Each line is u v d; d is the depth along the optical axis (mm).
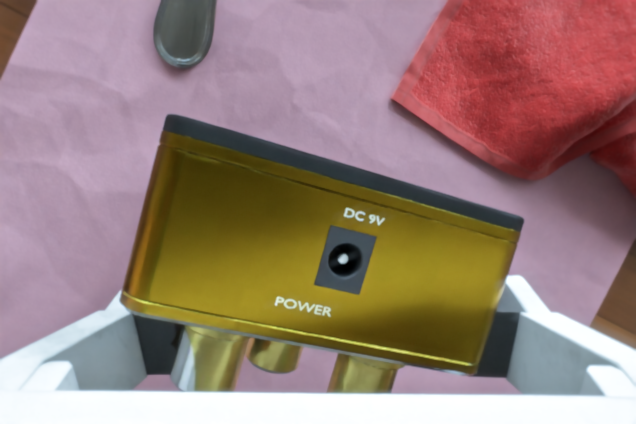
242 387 204
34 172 173
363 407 59
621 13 202
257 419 57
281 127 192
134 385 99
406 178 208
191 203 73
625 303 248
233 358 88
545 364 89
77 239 180
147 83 178
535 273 231
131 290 74
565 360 85
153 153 182
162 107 180
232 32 182
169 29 174
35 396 62
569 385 85
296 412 58
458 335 88
